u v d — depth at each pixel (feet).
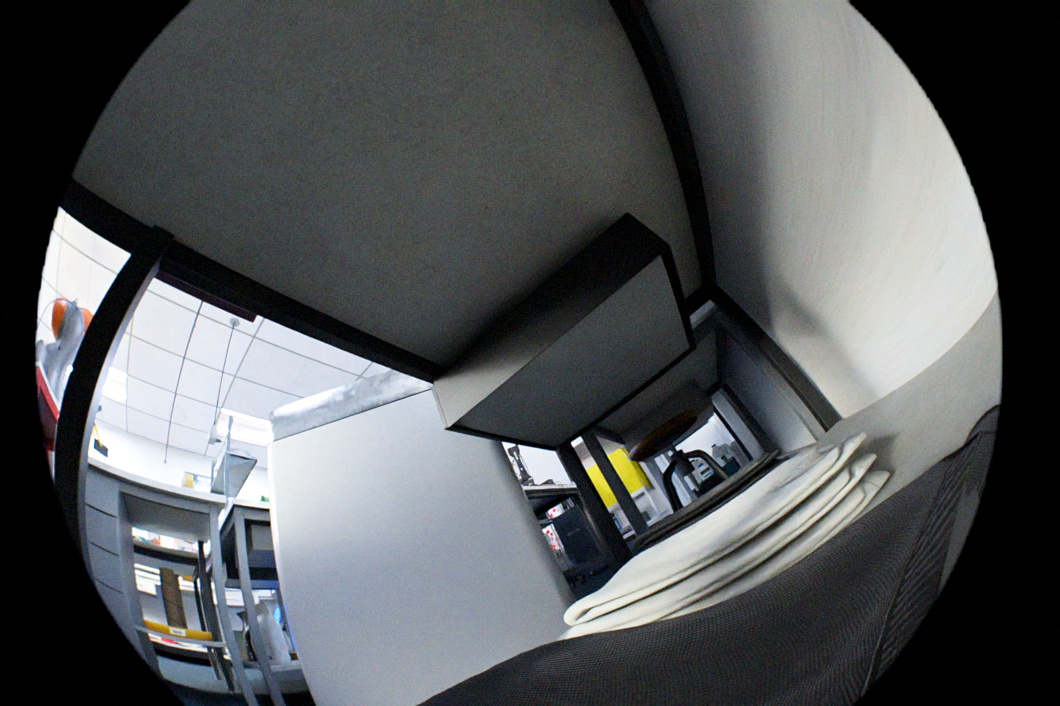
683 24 0.864
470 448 2.727
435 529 2.287
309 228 1.241
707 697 0.199
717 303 2.862
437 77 1.002
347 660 1.563
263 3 0.442
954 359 0.419
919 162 0.354
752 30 0.614
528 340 1.822
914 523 0.167
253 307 1.223
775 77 0.730
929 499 0.165
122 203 0.602
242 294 1.155
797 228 1.324
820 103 0.634
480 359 1.977
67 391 0.267
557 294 1.816
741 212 1.749
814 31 0.381
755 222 1.679
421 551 2.172
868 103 0.420
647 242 1.599
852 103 0.491
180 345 6.600
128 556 1.660
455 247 1.664
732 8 0.585
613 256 1.690
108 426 6.050
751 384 4.145
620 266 1.646
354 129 1.028
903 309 0.817
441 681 1.552
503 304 2.125
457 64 0.987
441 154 1.266
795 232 1.363
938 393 0.445
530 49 1.023
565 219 1.806
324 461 2.587
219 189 0.898
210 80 0.561
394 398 3.027
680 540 1.176
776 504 0.602
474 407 1.969
